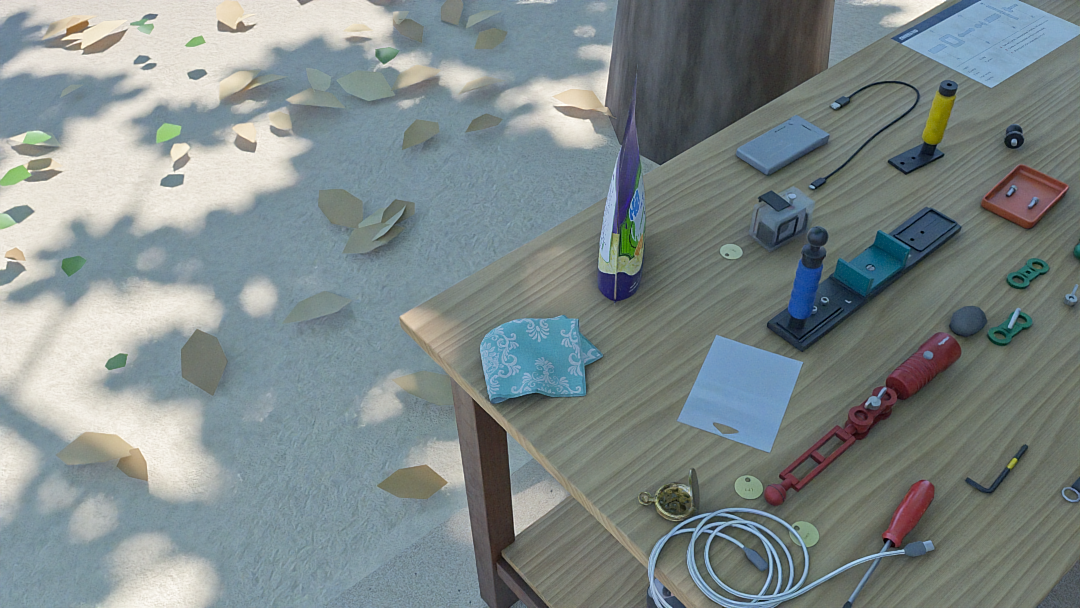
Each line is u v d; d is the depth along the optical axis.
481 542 1.695
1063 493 1.091
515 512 2.016
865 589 1.019
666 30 2.580
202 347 2.352
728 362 1.241
